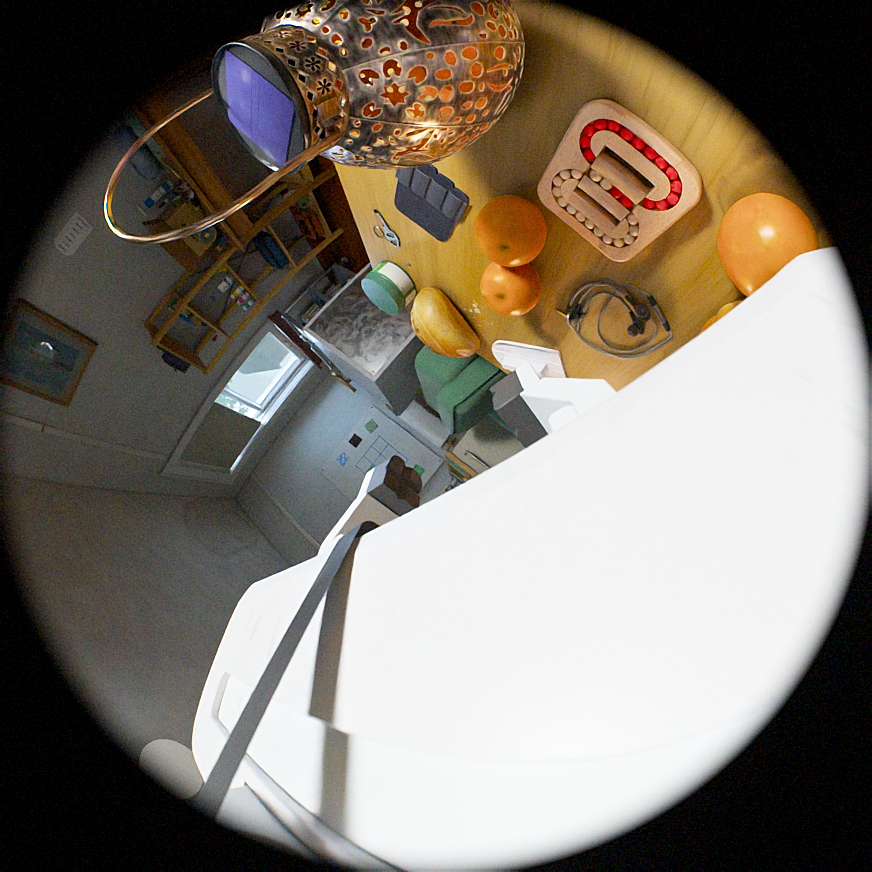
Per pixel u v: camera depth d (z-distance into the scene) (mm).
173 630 1049
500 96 78
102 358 983
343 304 1139
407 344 1048
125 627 769
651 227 134
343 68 51
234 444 2600
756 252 66
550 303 307
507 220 188
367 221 381
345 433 3111
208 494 2576
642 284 195
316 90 55
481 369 838
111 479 1362
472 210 254
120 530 1233
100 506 1179
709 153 66
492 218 193
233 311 1737
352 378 1441
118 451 1357
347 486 2937
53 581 506
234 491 2981
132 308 1026
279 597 61
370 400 3176
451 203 253
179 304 1117
